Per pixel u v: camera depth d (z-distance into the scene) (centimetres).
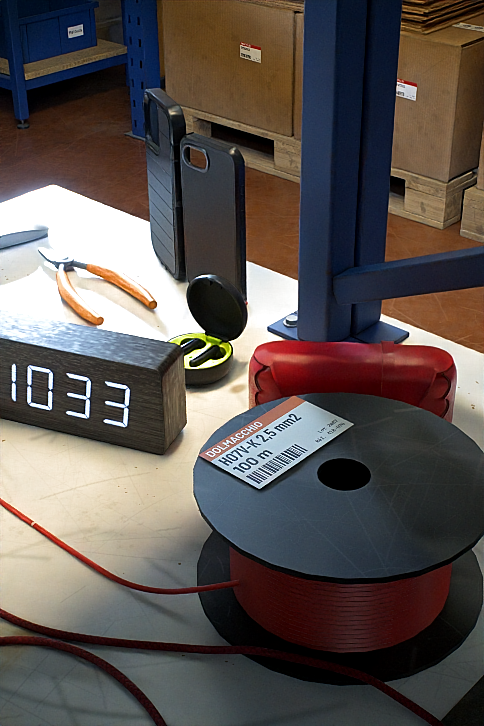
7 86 396.1
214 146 90.9
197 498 61.3
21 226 109.1
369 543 57.9
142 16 364.9
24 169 364.4
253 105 352.7
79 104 425.6
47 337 78.4
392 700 58.8
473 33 303.0
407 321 270.8
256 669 60.7
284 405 69.4
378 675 59.8
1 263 106.4
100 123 405.4
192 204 96.1
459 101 300.8
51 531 71.2
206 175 93.0
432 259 79.9
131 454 78.6
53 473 76.7
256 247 309.4
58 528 71.4
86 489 75.1
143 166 366.0
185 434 80.7
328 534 58.5
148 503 73.7
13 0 377.2
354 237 87.2
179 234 99.4
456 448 65.3
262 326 95.0
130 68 379.4
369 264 89.8
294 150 347.0
